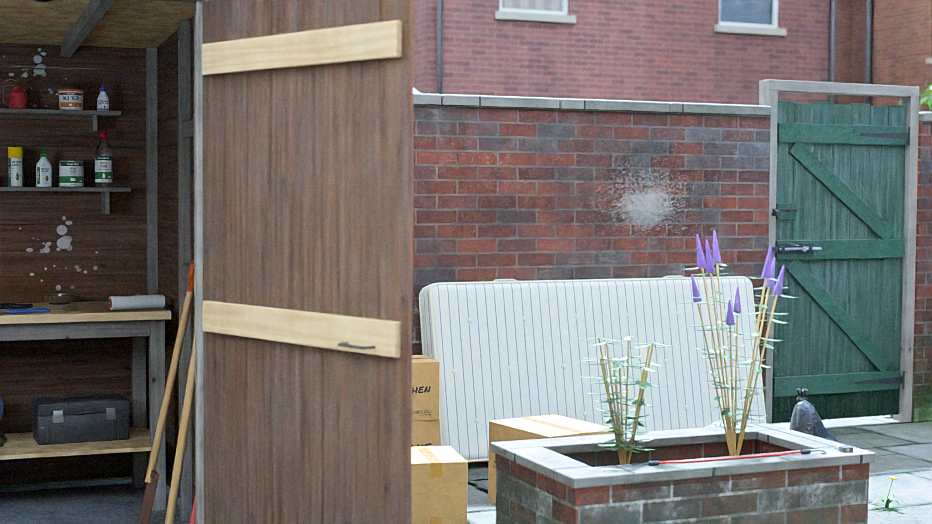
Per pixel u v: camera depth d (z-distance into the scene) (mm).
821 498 4797
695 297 4969
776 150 7925
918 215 8317
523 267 7337
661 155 7618
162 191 6316
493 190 7249
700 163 7715
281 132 3942
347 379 3767
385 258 3640
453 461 5633
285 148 3931
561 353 7160
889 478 6720
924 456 7282
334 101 3769
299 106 3879
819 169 8061
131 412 6485
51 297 6122
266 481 4047
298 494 3940
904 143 8284
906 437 7842
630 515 4512
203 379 4263
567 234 7425
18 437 6116
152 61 6395
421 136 7082
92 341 6400
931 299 8381
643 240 7603
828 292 8154
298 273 3906
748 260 7867
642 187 7583
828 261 8143
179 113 5687
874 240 8235
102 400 6042
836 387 8185
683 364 7419
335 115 3767
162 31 5983
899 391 8395
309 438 3895
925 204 8327
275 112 3959
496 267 7278
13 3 5289
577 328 7218
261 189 4018
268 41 3939
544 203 7364
